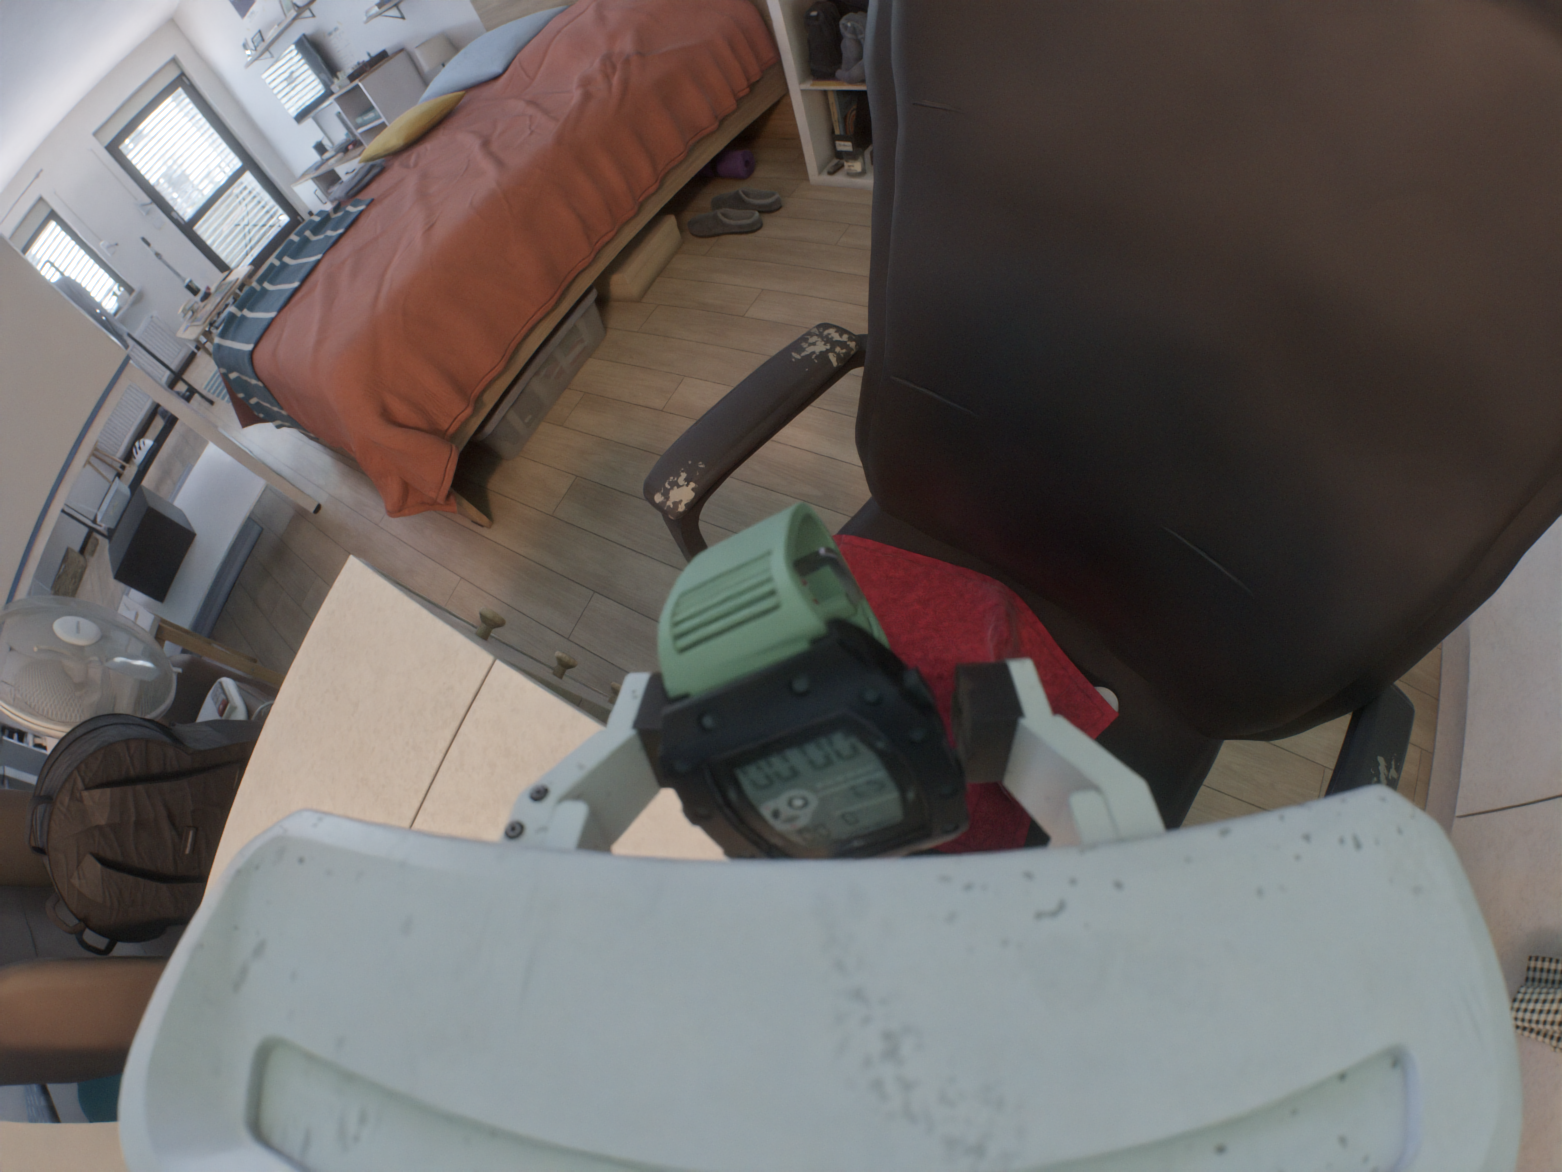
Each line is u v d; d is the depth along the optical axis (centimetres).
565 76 139.8
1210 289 26.2
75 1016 26.9
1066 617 58.5
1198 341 28.6
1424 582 22.9
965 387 43.4
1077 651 57.0
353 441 103.9
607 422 151.8
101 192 184.0
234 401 158.0
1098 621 51.8
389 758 41.1
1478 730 58.1
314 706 45.2
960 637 59.8
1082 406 36.8
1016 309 36.1
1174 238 25.8
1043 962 5.4
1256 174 19.6
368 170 150.4
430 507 125.8
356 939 6.0
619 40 128.6
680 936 6.2
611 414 152.6
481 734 40.0
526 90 146.4
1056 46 22.2
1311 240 19.5
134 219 224.3
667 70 128.3
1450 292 14.4
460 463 161.0
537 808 8.7
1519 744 45.9
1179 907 5.5
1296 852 5.5
